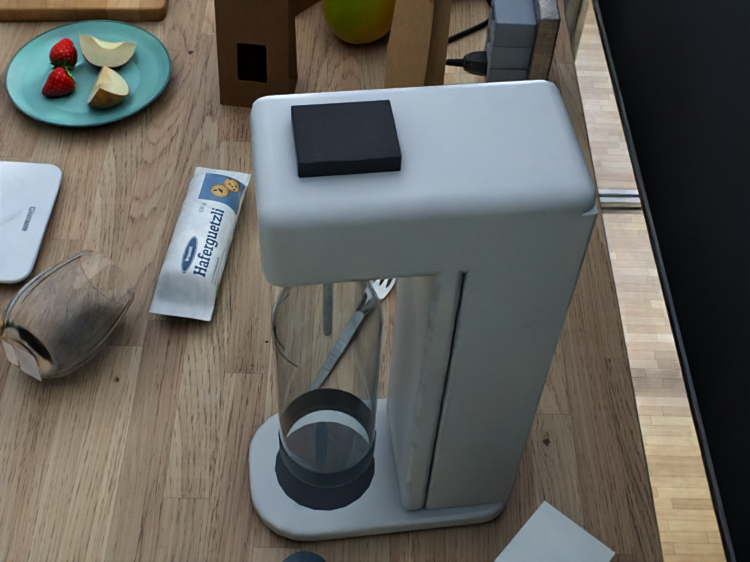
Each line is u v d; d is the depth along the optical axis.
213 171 1.126
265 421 0.956
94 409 0.958
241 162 1.170
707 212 1.011
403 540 0.886
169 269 1.002
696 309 1.039
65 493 0.902
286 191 0.575
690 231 1.060
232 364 0.995
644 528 0.902
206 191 1.067
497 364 0.710
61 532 0.879
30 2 1.309
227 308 1.038
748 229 0.909
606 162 2.493
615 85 1.414
